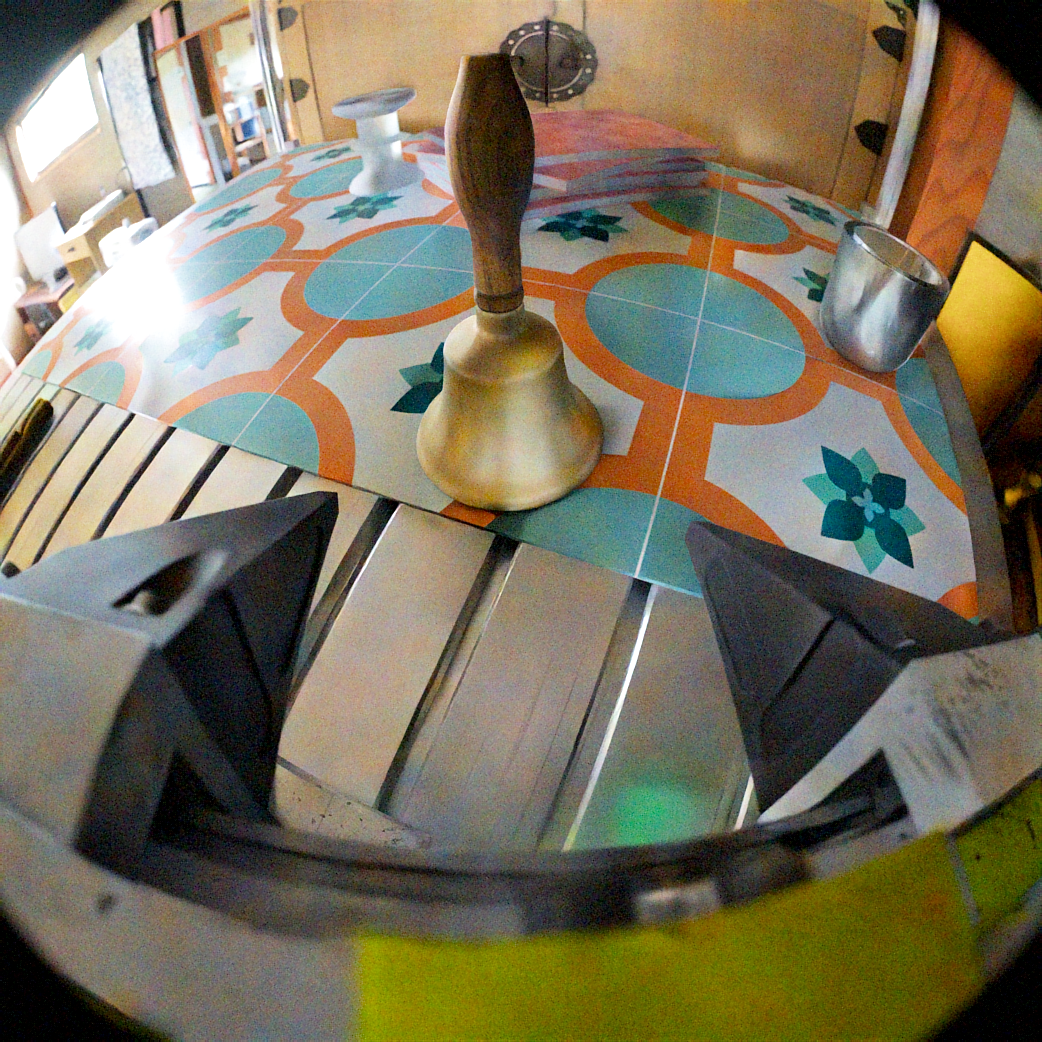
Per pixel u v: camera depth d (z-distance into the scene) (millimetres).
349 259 323
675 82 487
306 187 443
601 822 141
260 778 54
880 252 227
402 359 254
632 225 342
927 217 445
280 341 271
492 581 202
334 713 161
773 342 263
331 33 496
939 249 473
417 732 167
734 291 292
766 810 62
